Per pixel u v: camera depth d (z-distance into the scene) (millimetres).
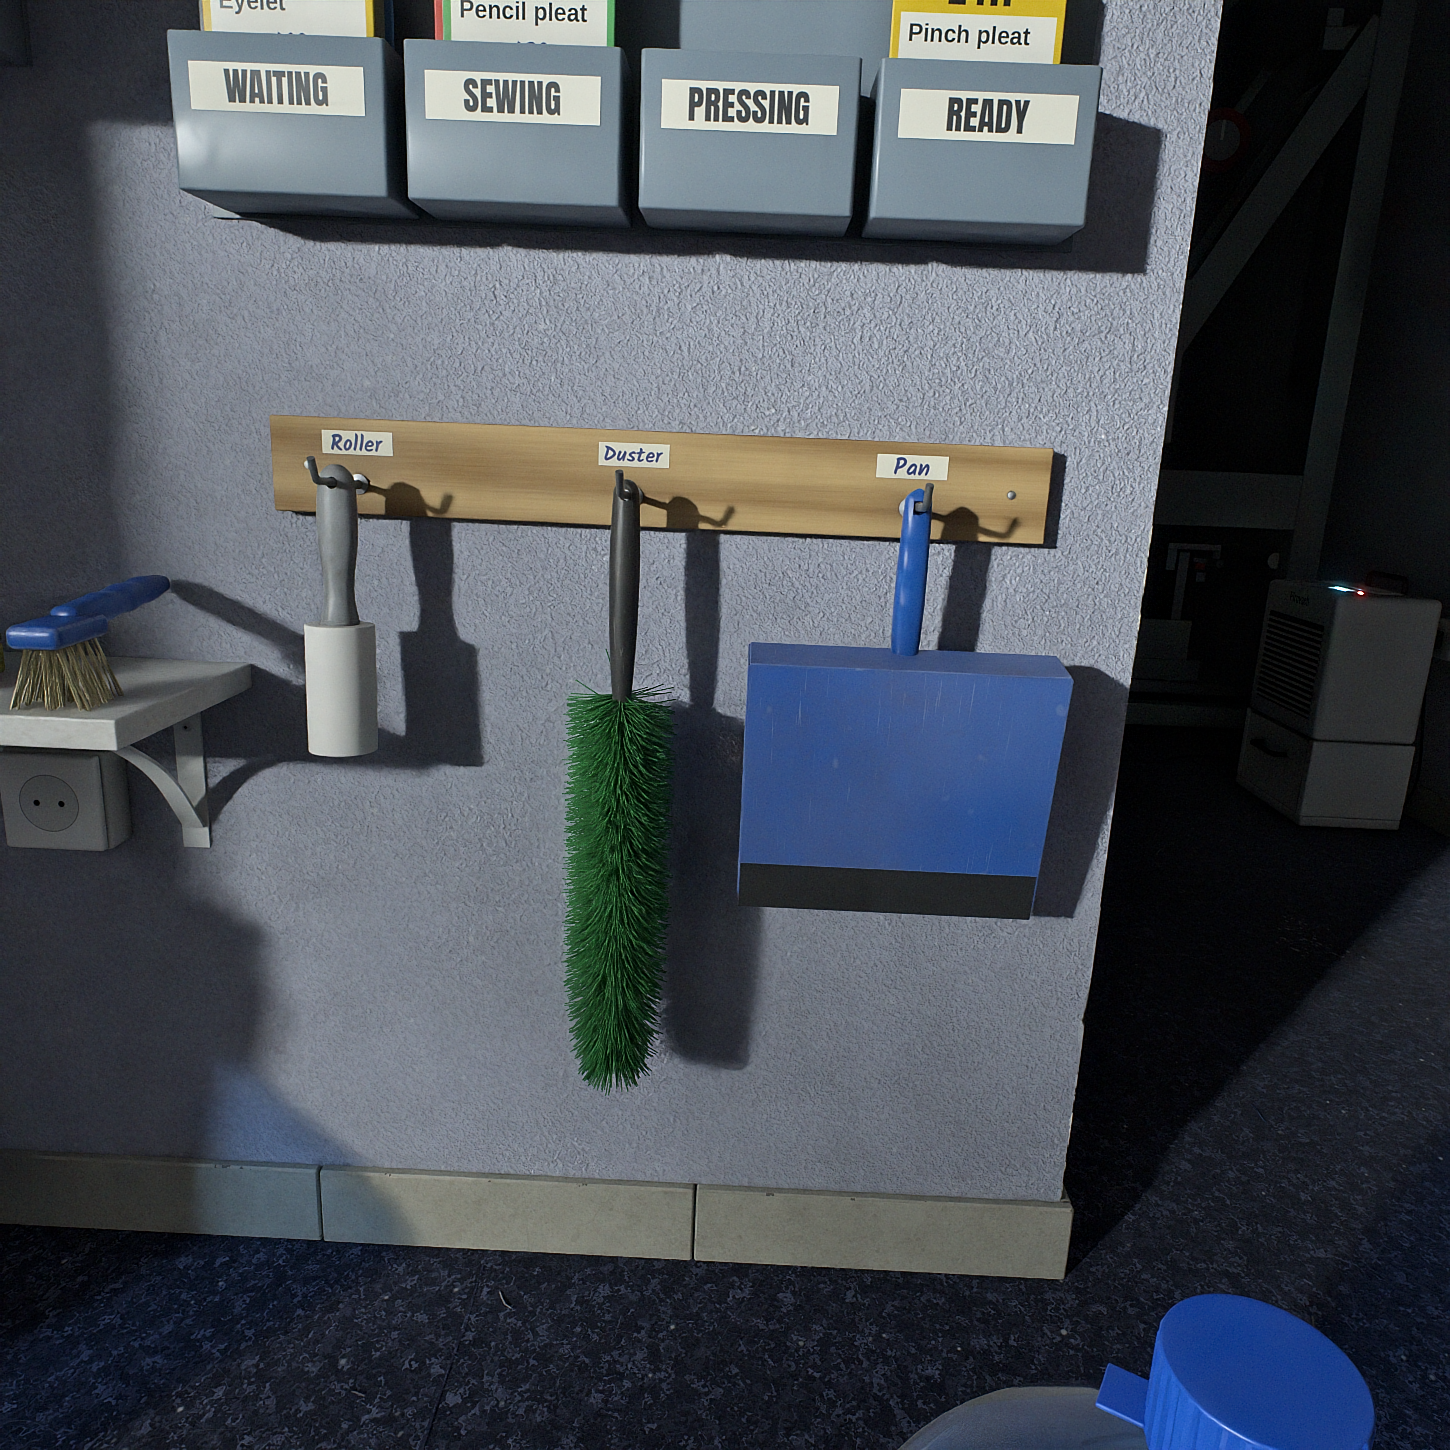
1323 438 2710
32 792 893
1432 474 2468
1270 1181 1180
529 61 721
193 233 825
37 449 868
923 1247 1018
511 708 911
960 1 737
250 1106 1011
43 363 851
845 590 881
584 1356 916
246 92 729
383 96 728
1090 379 837
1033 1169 1009
